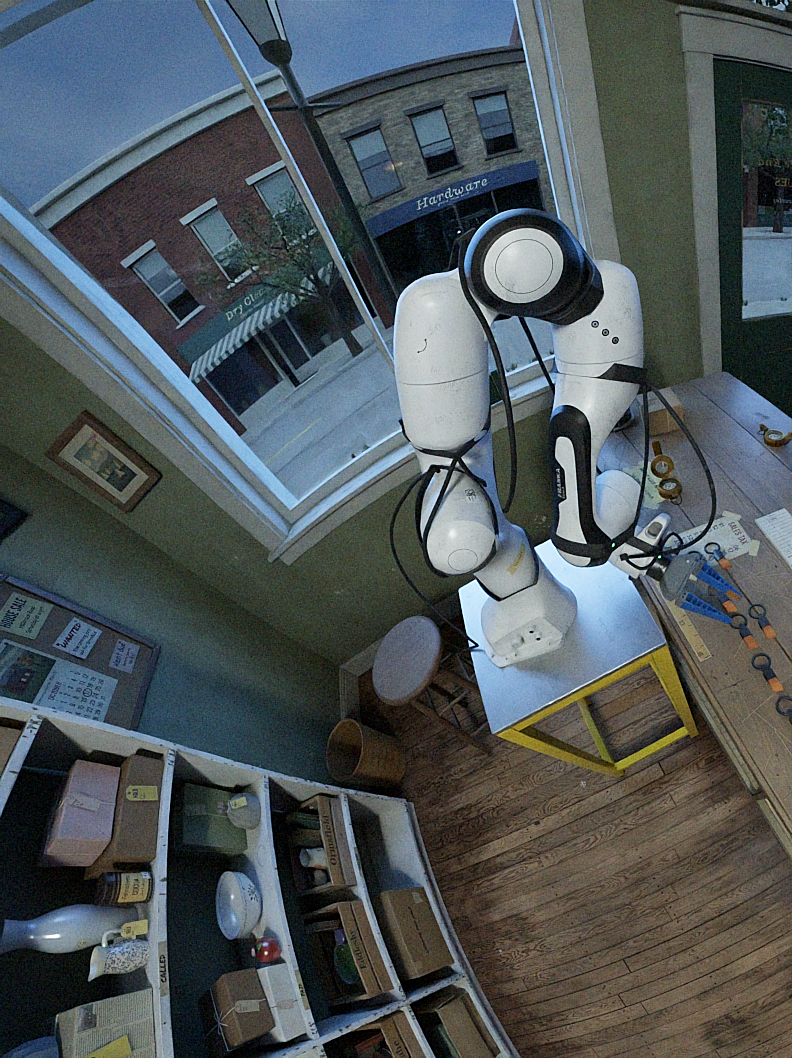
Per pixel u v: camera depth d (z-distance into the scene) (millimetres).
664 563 669
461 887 1201
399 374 262
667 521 642
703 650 723
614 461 1007
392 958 764
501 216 171
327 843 769
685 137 625
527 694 661
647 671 1682
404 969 751
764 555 826
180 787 380
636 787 1440
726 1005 998
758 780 611
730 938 1141
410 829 1226
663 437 1052
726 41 343
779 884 1239
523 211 175
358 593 1365
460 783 1431
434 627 1074
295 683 1165
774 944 1121
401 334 231
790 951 1102
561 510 484
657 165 691
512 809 1386
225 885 389
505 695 661
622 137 569
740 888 1238
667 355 1373
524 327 335
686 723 1273
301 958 516
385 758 1322
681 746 1519
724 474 959
